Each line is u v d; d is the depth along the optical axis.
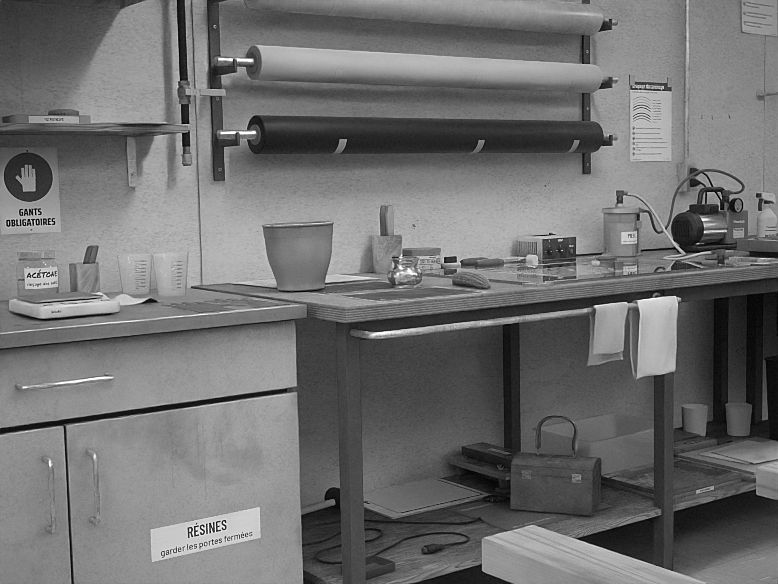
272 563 2.592
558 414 3.956
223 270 3.169
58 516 2.293
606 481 3.486
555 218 3.886
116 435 2.354
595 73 3.751
